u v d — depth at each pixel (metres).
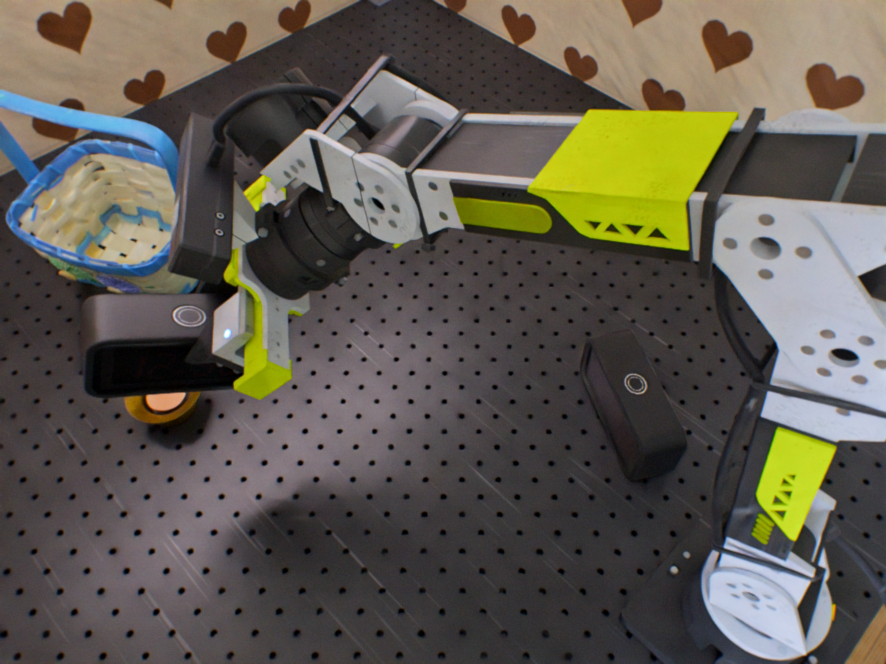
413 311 0.819
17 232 0.732
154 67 1.019
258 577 0.641
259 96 0.411
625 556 0.652
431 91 0.440
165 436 0.725
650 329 0.803
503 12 1.112
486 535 0.663
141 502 0.683
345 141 0.468
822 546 0.461
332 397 0.752
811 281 0.286
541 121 0.375
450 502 0.682
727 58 0.887
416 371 0.771
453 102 1.048
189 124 0.467
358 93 0.408
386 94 0.431
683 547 0.641
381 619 0.620
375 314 0.817
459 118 0.401
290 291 0.495
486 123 0.396
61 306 0.824
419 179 0.376
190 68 1.060
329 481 0.695
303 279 0.483
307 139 0.394
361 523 0.670
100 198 0.848
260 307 0.487
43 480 0.697
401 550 0.655
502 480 0.696
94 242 0.859
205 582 0.639
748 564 0.480
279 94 0.410
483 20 1.154
